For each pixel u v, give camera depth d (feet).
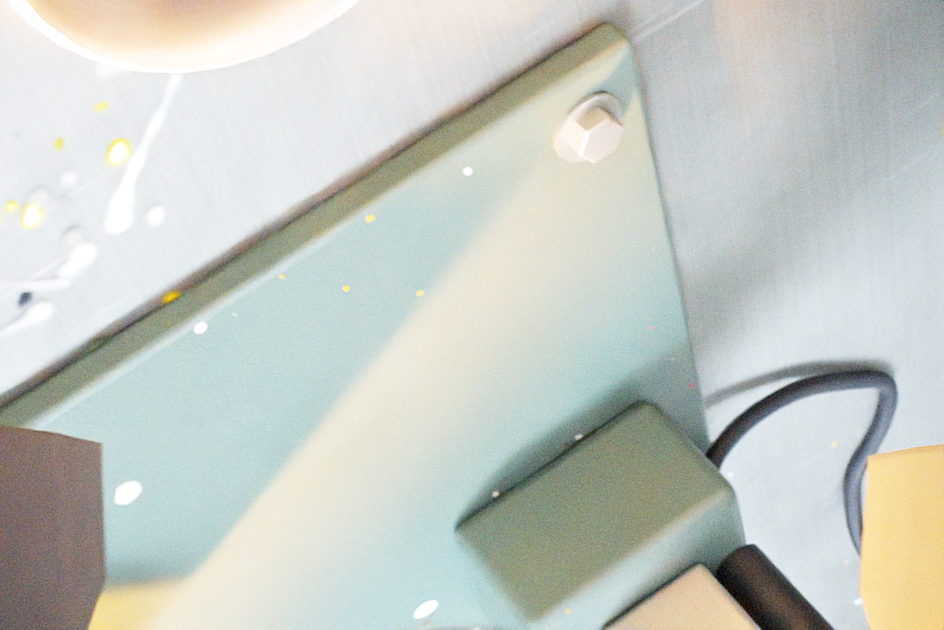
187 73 1.533
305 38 1.579
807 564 2.723
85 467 0.439
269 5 1.439
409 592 2.117
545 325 1.943
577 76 1.735
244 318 1.690
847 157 2.129
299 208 1.701
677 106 1.905
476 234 1.793
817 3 1.925
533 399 2.014
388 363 1.842
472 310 1.862
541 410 2.035
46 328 1.623
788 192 2.108
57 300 1.610
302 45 1.582
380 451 1.924
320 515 1.936
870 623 0.449
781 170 2.074
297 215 1.705
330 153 1.679
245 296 1.673
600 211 1.875
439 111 1.722
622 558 2.010
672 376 2.135
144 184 1.582
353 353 1.803
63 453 0.416
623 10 1.772
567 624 2.001
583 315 1.969
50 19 1.301
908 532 0.410
